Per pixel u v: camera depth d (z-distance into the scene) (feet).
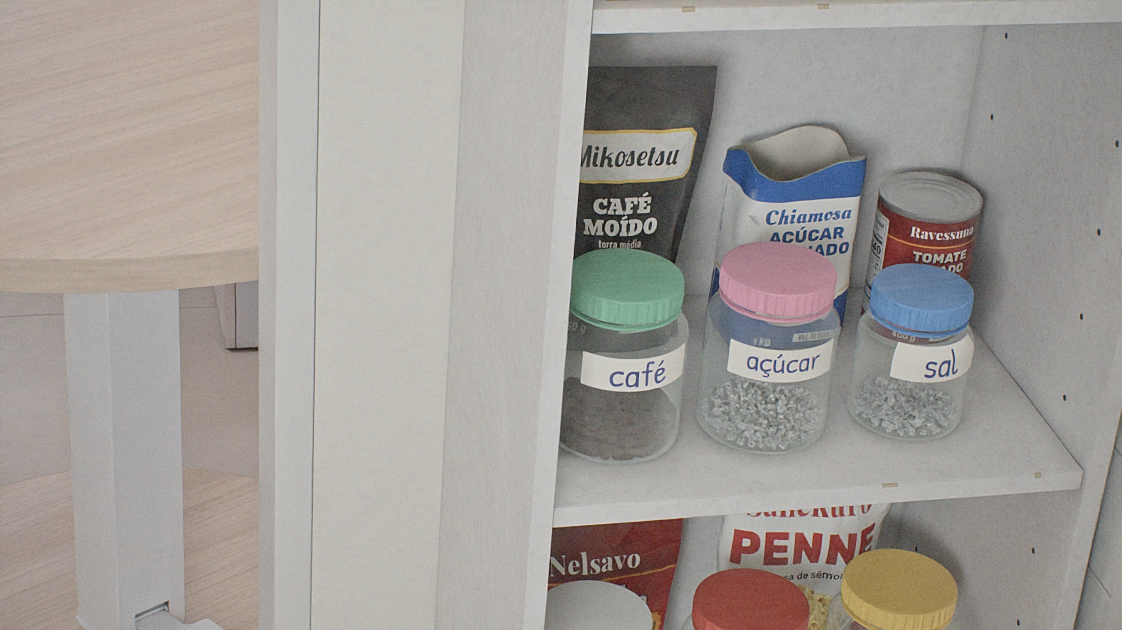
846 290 5.285
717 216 5.424
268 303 5.521
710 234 5.444
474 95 4.998
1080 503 4.944
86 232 5.801
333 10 5.015
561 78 4.152
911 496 4.840
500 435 4.898
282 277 5.321
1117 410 4.832
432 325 5.476
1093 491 4.930
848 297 5.555
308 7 5.000
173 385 7.727
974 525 5.527
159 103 6.544
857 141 5.407
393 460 5.645
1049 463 4.931
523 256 4.565
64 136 6.303
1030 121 5.098
